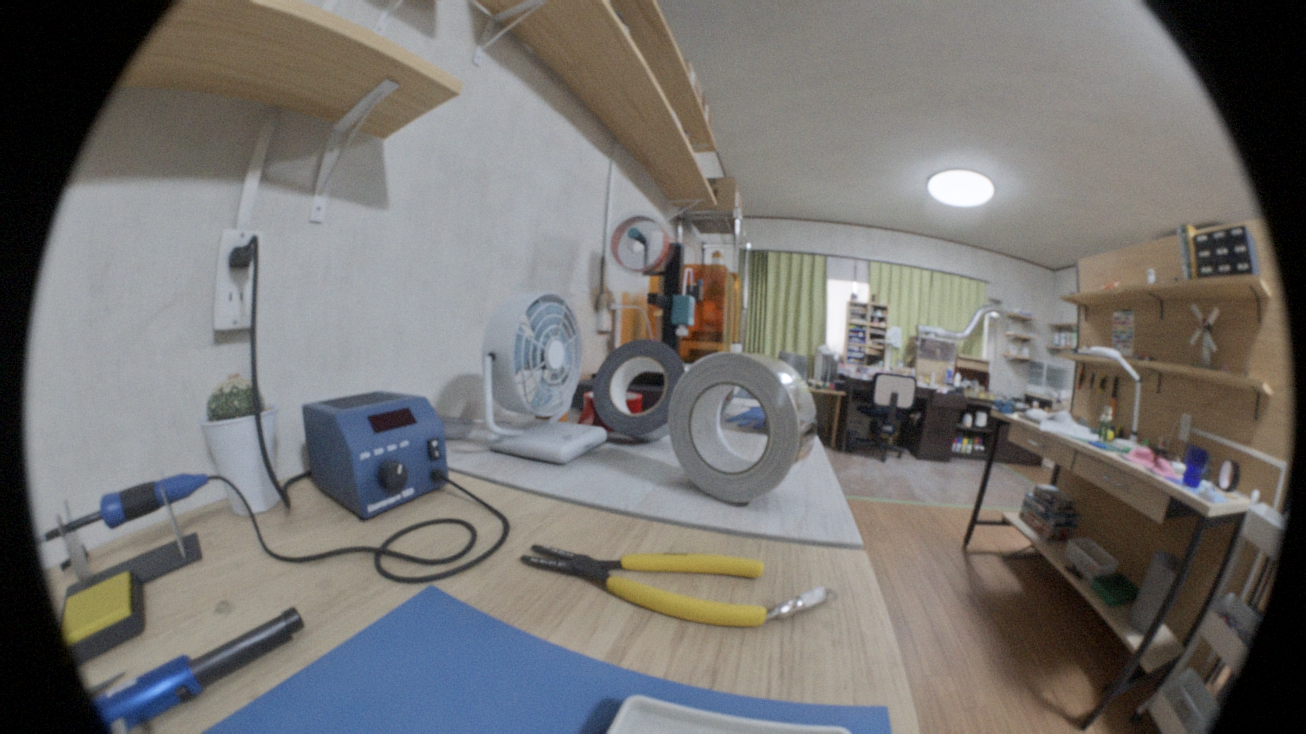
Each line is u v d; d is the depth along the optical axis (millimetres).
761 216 3669
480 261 528
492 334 365
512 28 381
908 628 942
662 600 173
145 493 63
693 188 1224
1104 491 777
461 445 434
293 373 264
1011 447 2660
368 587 154
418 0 210
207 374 160
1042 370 2828
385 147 301
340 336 319
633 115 741
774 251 3697
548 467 384
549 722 102
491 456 404
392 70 173
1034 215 1717
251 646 68
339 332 317
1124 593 449
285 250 224
